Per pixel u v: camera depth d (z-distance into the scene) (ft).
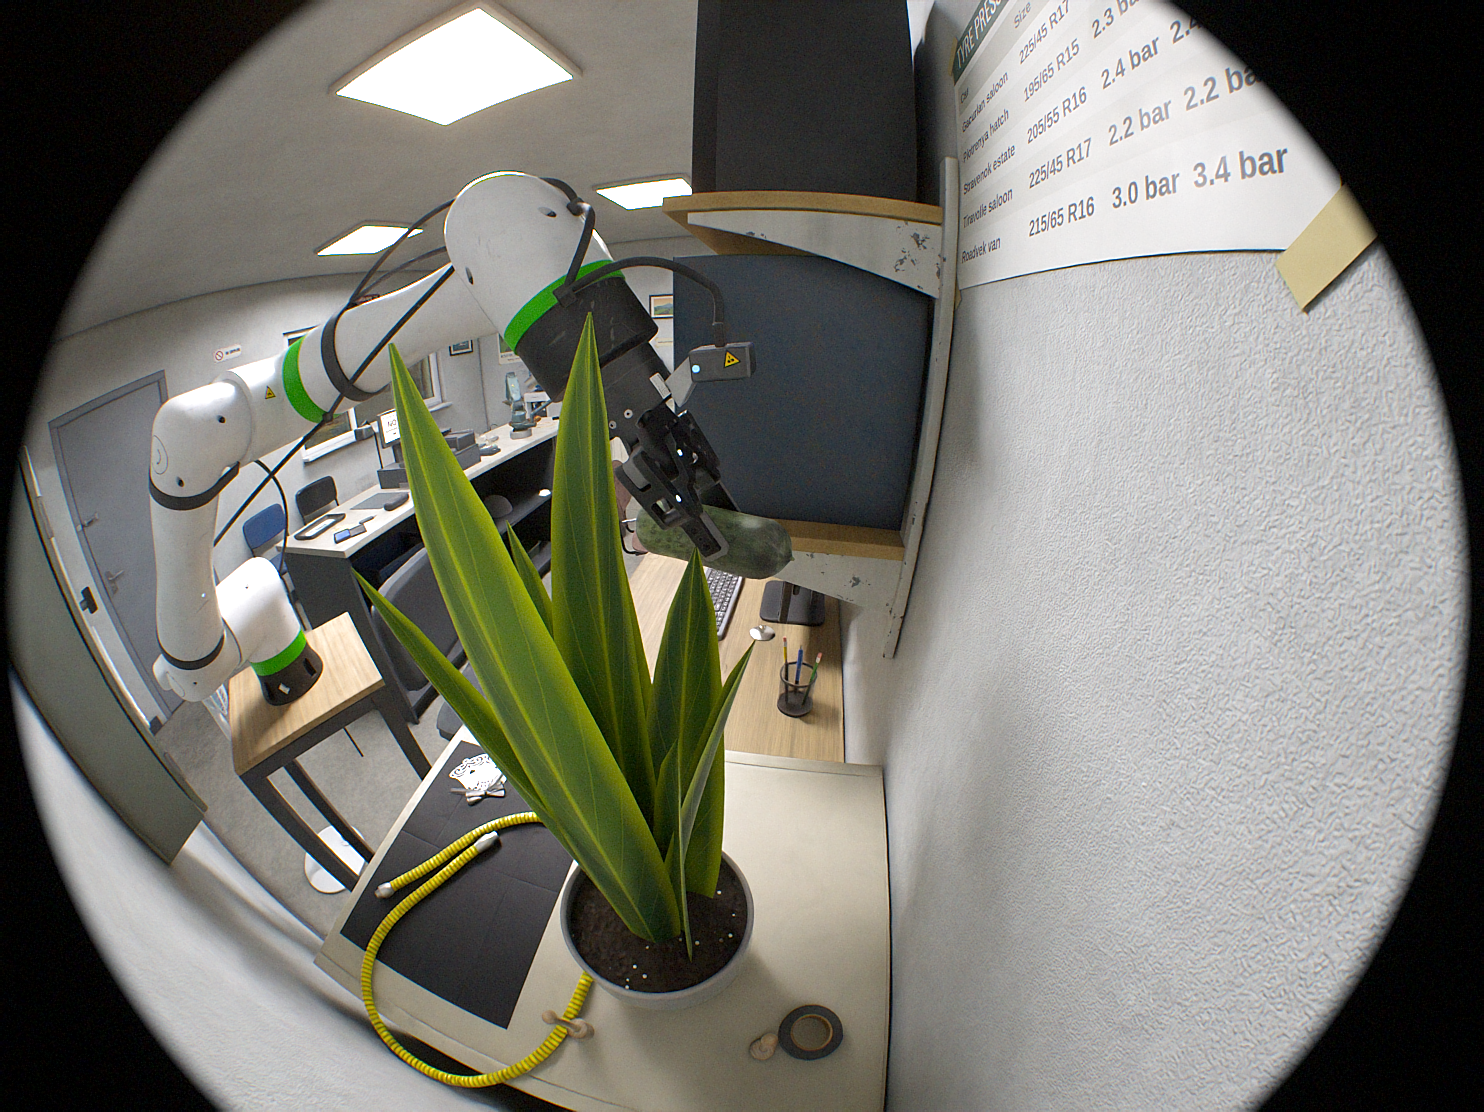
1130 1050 0.214
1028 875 0.613
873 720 2.265
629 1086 0.795
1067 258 0.555
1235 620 0.292
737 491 1.883
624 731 0.669
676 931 0.922
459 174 4.706
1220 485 0.314
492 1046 0.825
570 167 5.599
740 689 3.595
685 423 1.202
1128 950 0.314
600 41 2.149
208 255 2.735
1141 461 0.463
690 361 0.984
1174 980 0.219
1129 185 0.323
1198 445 0.344
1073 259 0.537
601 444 0.494
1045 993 0.429
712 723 0.642
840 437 1.696
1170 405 0.386
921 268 1.209
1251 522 0.269
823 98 1.041
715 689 0.723
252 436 1.044
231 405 0.891
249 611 1.600
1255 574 0.264
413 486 0.231
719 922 0.983
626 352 0.978
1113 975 0.316
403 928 1.097
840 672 3.769
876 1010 1.011
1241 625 0.282
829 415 1.660
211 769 4.162
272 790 1.663
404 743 2.433
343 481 10.117
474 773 1.756
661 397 1.039
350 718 2.081
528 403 15.050
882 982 1.093
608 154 5.281
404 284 10.302
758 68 0.990
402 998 0.870
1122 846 0.406
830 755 3.030
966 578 1.184
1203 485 0.343
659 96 3.509
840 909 1.338
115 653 3.275
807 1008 0.998
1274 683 0.226
